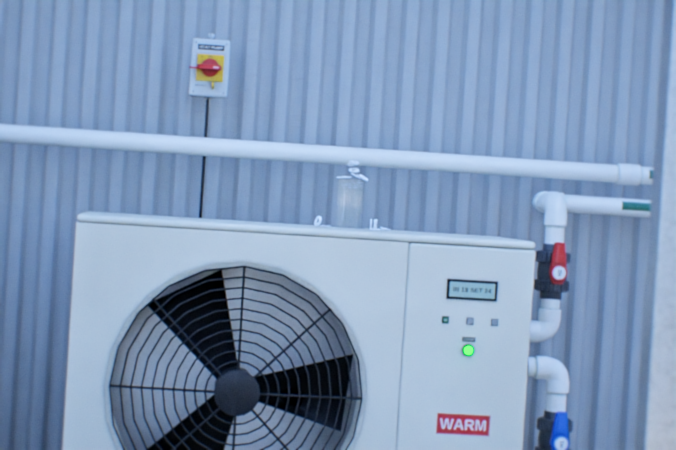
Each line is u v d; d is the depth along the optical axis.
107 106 4.671
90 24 4.638
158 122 4.664
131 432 4.408
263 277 4.432
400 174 4.730
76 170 4.655
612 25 4.803
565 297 4.807
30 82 4.626
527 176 4.619
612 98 4.804
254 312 4.432
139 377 4.407
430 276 4.081
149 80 4.656
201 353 4.014
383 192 4.750
